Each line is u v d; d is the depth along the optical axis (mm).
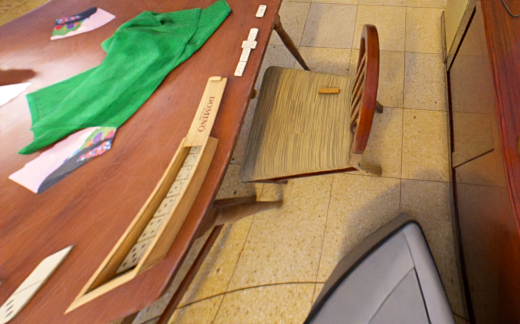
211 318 1226
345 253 1243
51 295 731
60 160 842
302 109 1118
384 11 1926
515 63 838
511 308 757
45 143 858
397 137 1484
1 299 745
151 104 892
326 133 1066
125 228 752
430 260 692
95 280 687
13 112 924
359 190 1357
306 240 1270
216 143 812
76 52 1009
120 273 717
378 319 656
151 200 726
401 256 711
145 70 933
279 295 1216
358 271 726
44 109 915
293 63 1739
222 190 1386
